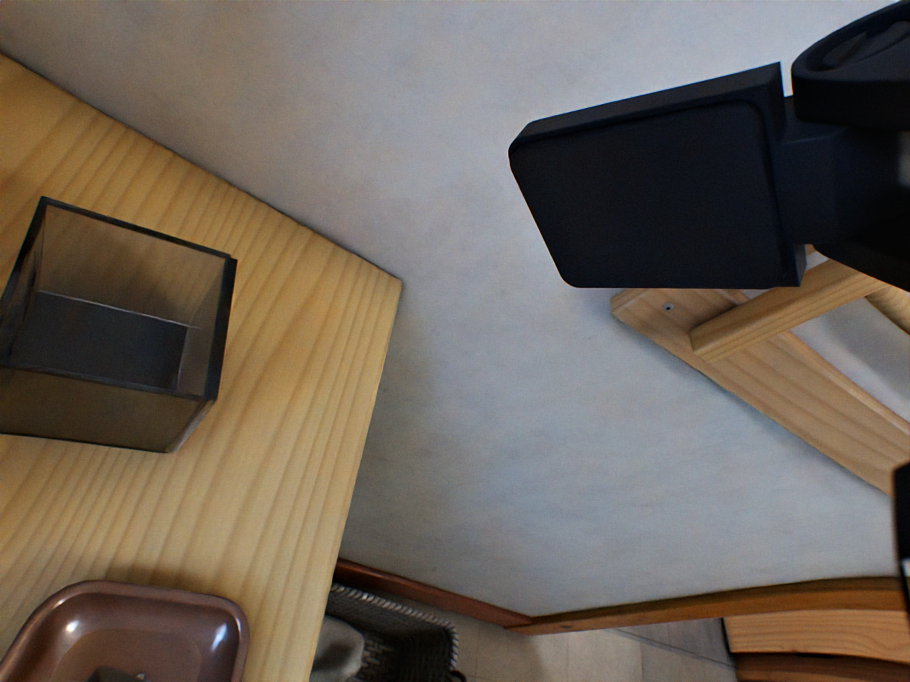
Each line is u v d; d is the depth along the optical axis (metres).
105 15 0.306
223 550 0.282
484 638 1.384
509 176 0.355
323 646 1.145
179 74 0.327
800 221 0.075
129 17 0.304
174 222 0.344
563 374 0.524
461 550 1.005
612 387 0.531
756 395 0.480
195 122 0.352
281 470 0.317
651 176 0.080
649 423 0.574
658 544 0.853
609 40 0.282
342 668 1.095
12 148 0.306
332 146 0.354
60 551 0.244
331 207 0.395
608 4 0.269
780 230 0.078
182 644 0.250
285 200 0.395
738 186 0.074
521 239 0.396
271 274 0.369
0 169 0.298
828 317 0.420
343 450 0.345
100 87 0.340
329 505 0.325
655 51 0.283
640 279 0.096
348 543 1.059
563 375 0.525
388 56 0.303
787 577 0.901
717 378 0.468
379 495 0.838
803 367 0.442
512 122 0.325
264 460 0.314
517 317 0.465
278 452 0.320
